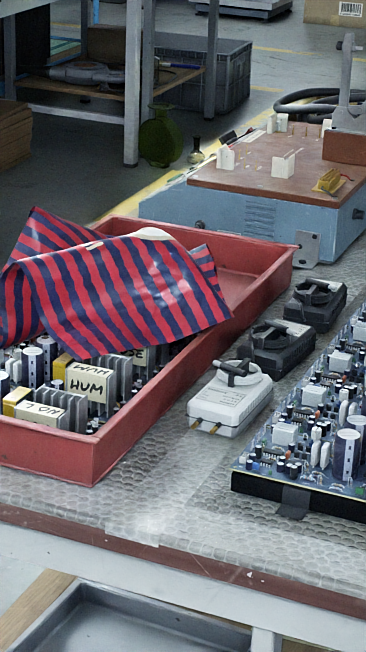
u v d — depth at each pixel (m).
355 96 2.218
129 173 4.564
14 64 4.837
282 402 1.230
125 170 4.595
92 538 1.082
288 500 1.098
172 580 1.082
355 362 1.319
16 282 1.306
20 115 4.571
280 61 6.363
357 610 1.004
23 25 5.078
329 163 1.748
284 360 1.311
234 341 1.403
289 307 1.432
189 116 5.322
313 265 1.624
